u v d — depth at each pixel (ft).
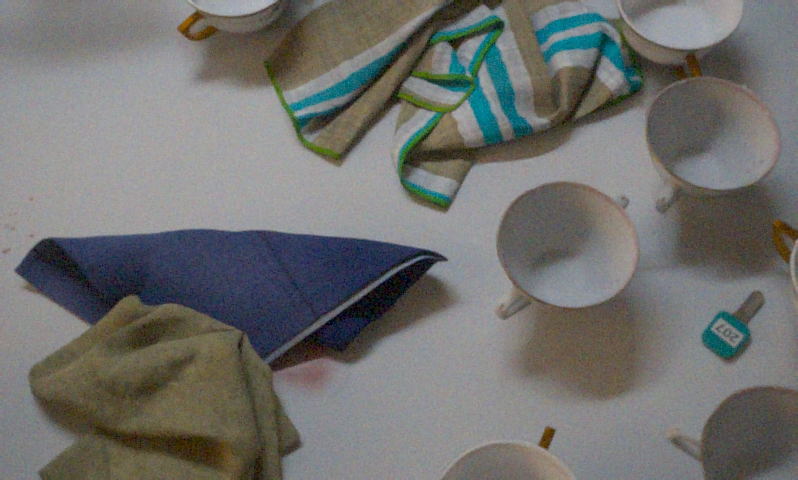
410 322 2.176
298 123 2.368
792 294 2.085
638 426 2.062
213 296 2.157
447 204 2.301
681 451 2.036
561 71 2.398
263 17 2.430
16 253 2.267
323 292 2.116
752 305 2.171
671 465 2.023
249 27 2.452
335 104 2.406
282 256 2.158
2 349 2.159
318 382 2.115
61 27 2.570
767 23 2.547
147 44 2.541
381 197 2.323
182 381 2.022
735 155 2.284
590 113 2.420
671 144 2.323
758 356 2.129
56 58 2.524
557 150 2.377
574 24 2.470
